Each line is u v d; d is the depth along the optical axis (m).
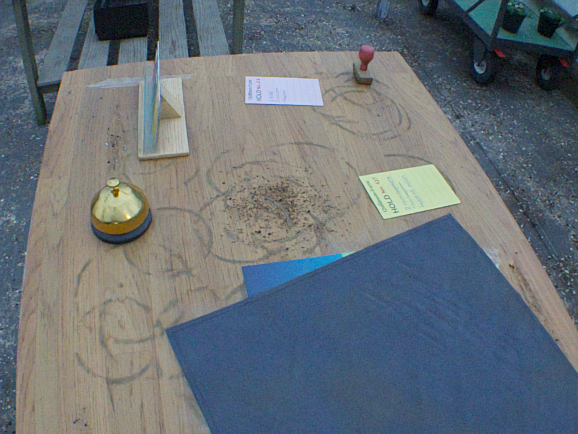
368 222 0.699
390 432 0.495
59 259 0.598
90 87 0.858
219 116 0.827
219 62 0.947
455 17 3.516
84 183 0.692
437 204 0.737
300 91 0.900
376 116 0.875
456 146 0.845
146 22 2.234
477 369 0.554
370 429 0.495
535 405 0.524
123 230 0.611
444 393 0.530
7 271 1.595
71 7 2.535
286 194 0.719
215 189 0.711
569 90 2.995
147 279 0.596
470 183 0.783
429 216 0.721
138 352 0.529
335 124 0.845
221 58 0.958
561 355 0.575
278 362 0.539
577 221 2.102
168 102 0.774
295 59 0.982
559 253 1.947
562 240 2.003
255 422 0.490
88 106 0.817
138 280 0.593
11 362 1.369
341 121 0.852
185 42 2.282
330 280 0.621
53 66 2.074
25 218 1.768
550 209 2.131
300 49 2.821
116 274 0.595
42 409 0.463
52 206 0.656
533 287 0.650
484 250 0.687
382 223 0.701
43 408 0.464
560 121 2.690
